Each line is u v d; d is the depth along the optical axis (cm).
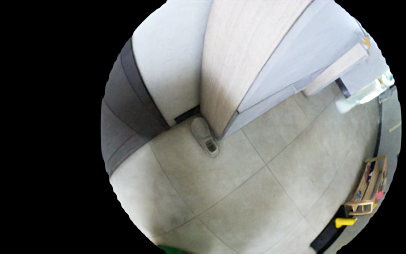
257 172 92.4
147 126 57.6
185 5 18.6
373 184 107.0
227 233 72.5
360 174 135.2
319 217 97.7
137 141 60.0
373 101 231.7
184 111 76.1
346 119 148.3
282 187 95.2
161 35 23.3
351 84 145.9
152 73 33.6
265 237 78.9
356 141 146.4
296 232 87.0
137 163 65.6
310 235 89.4
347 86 153.0
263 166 95.0
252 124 101.3
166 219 61.5
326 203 104.3
